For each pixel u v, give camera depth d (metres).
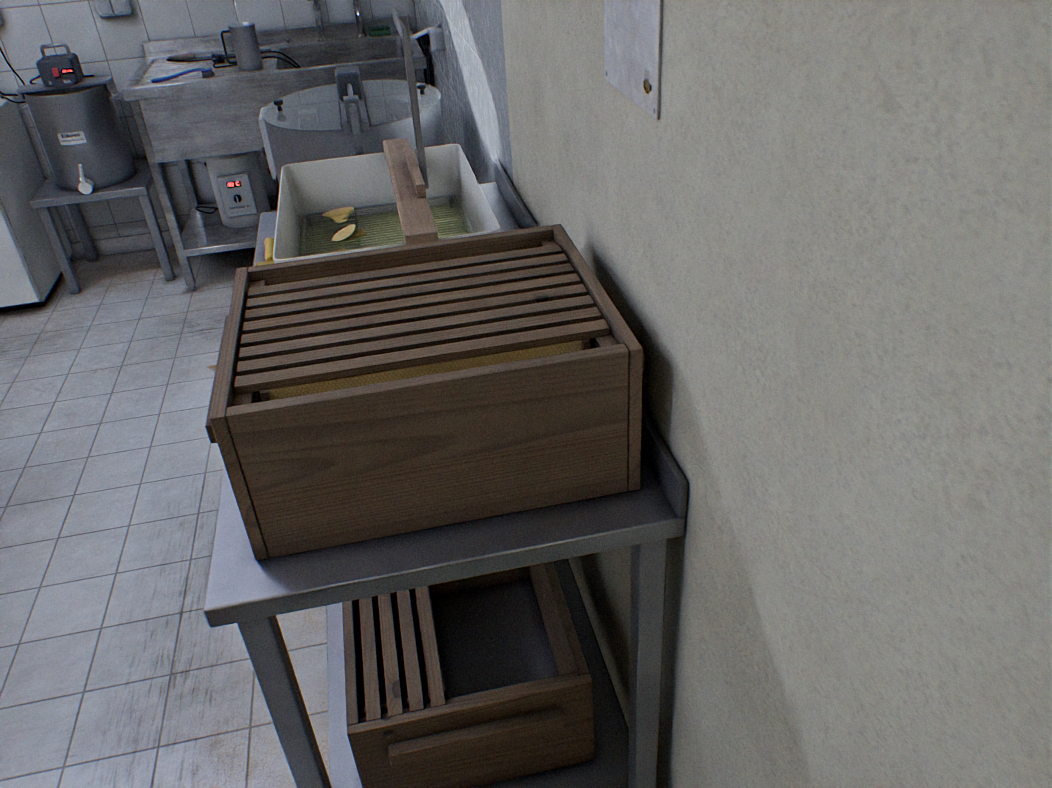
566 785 1.534
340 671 1.776
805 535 0.776
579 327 1.104
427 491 1.091
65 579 2.338
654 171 1.021
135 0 3.698
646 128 1.024
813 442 0.731
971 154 0.483
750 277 0.802
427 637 1.555
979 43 0.463
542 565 1.711
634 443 1.119
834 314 0.661
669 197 0.984
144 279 3.973
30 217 3.746
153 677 2.040
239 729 1.904
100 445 2.864
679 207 0.958
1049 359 0.450
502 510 1.134
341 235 1.854
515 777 1.553
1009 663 0.523
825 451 0.712
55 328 3.608
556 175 1.557
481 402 1.034
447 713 1.414
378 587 1.067
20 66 3.742
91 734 1.917
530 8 1.542
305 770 1.244
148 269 4.067
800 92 0.657
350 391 0.999
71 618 2.215
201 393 3.102
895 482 0.615
